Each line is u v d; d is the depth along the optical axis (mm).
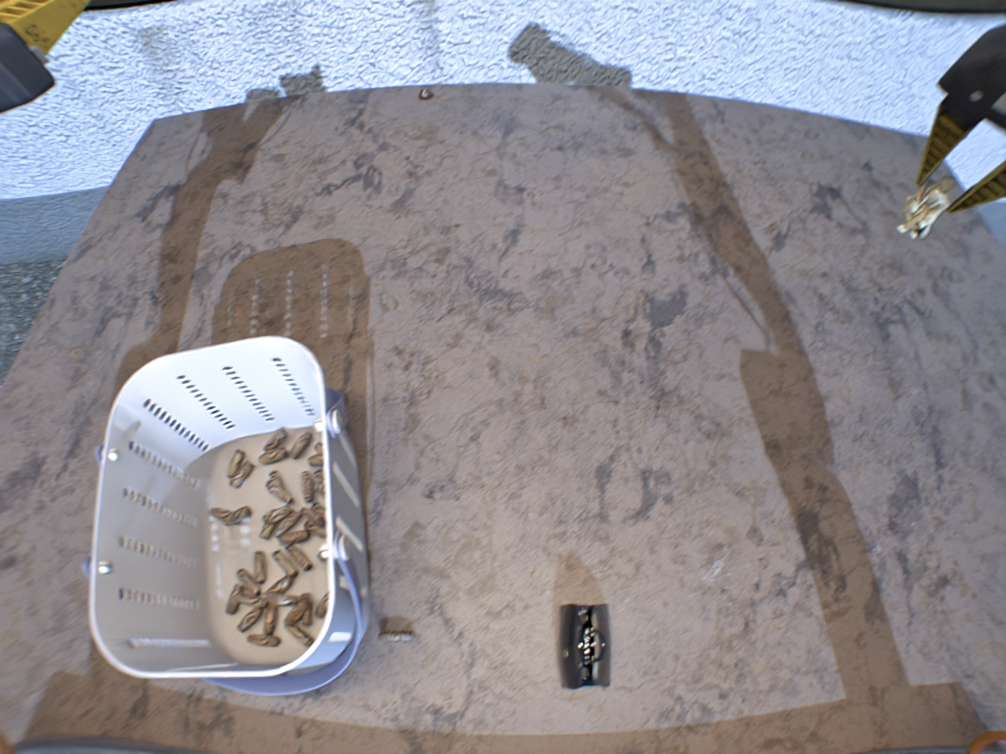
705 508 600
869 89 1195
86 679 478
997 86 234
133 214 855
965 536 563
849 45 1090
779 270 778
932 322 737
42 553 547
